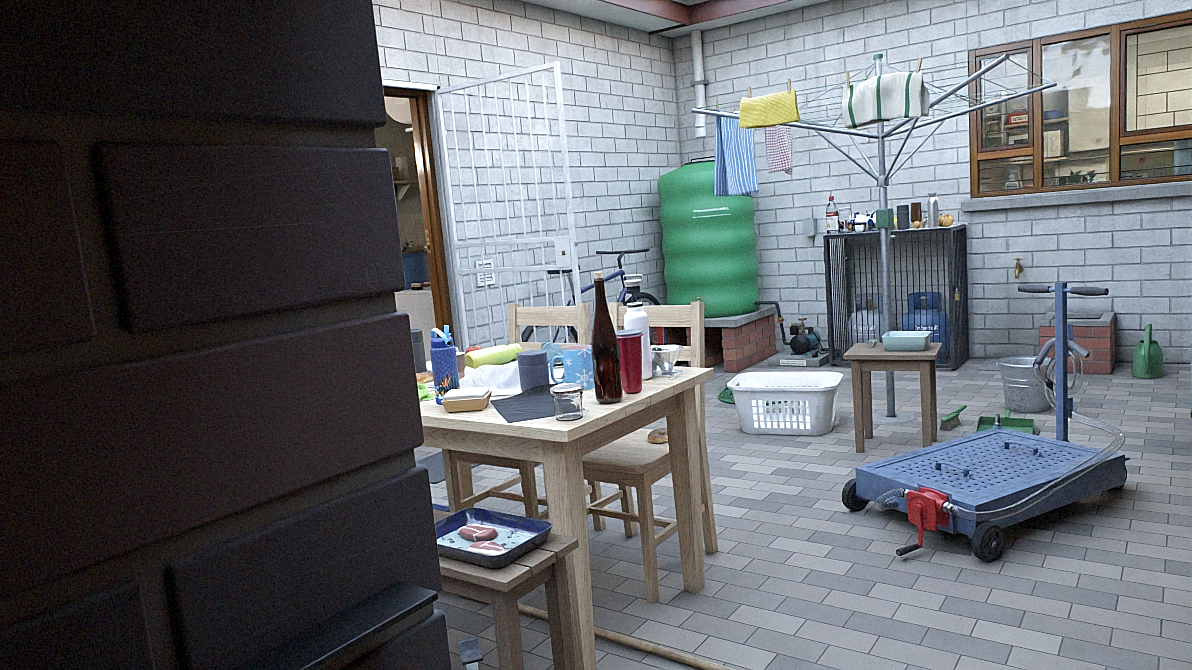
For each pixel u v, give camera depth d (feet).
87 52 0.933
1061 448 10.288
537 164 17.454
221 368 1.070
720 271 19.597
